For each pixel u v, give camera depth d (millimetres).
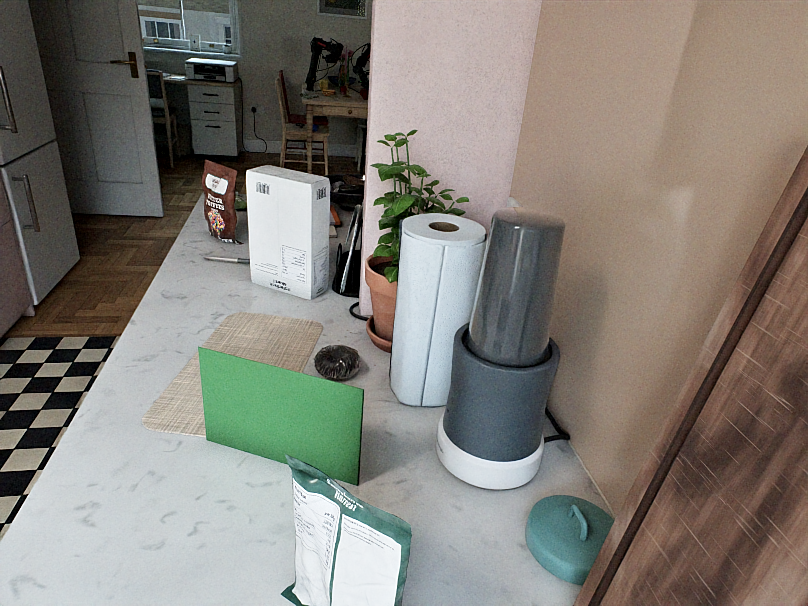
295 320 1040
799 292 359
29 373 2342
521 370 624
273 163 5856
